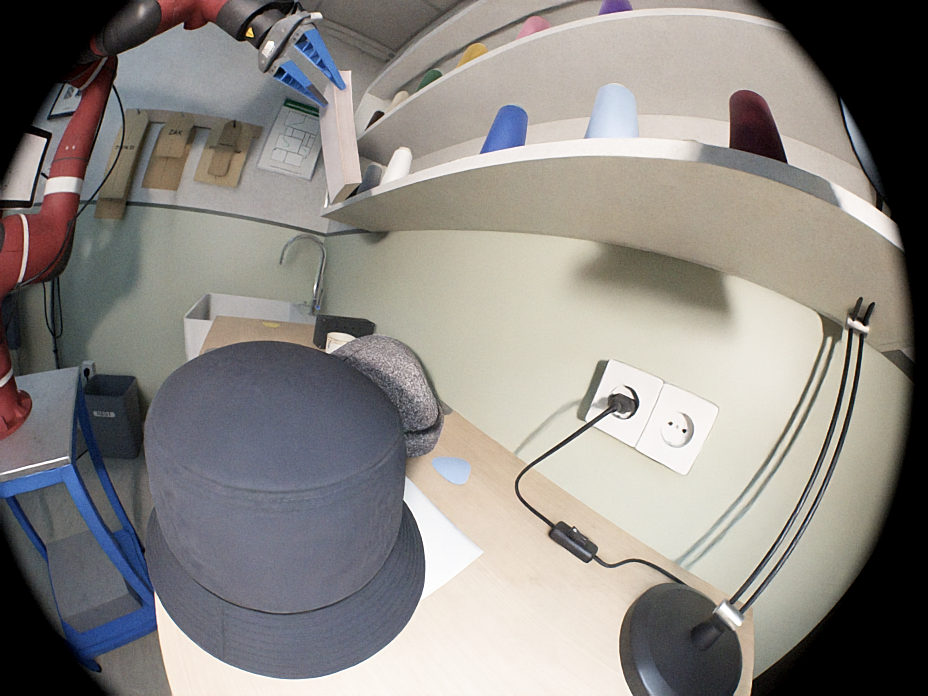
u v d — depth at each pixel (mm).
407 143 580
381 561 134
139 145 469
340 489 99
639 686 64
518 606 161
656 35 89
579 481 331
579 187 205
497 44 345
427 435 335
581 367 345
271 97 813
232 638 67
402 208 473
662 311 262
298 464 93
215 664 51
